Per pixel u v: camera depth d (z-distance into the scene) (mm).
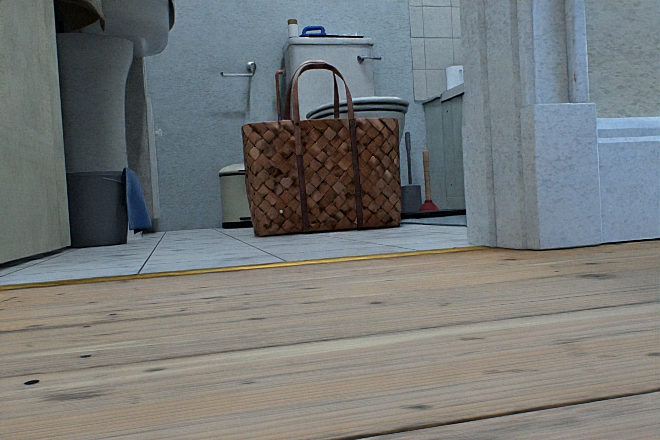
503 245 859
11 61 1127
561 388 237
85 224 1621
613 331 325
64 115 1963
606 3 842
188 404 245
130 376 293
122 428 222
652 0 860
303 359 305
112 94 2000
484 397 232
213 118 2725
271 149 1611
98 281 733
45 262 1130
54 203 1386
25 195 1160
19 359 343
